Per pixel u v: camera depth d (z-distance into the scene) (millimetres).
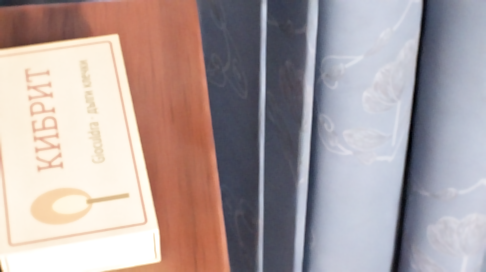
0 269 444
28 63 490
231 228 843
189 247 453
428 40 710
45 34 533
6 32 533
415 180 795
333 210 773
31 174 449
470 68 685
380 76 680
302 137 702
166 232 457
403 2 645
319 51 676
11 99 476
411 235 834
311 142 747
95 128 466
